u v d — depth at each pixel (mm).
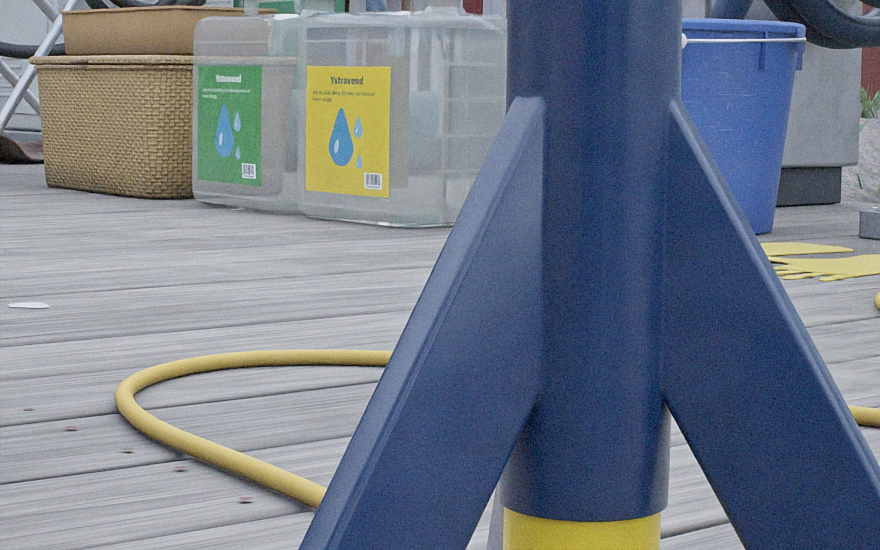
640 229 508
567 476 512
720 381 512
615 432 511
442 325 490
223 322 1382
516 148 503
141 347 1250
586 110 501
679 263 513
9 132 4142
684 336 515
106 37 2835
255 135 2433
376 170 2254
